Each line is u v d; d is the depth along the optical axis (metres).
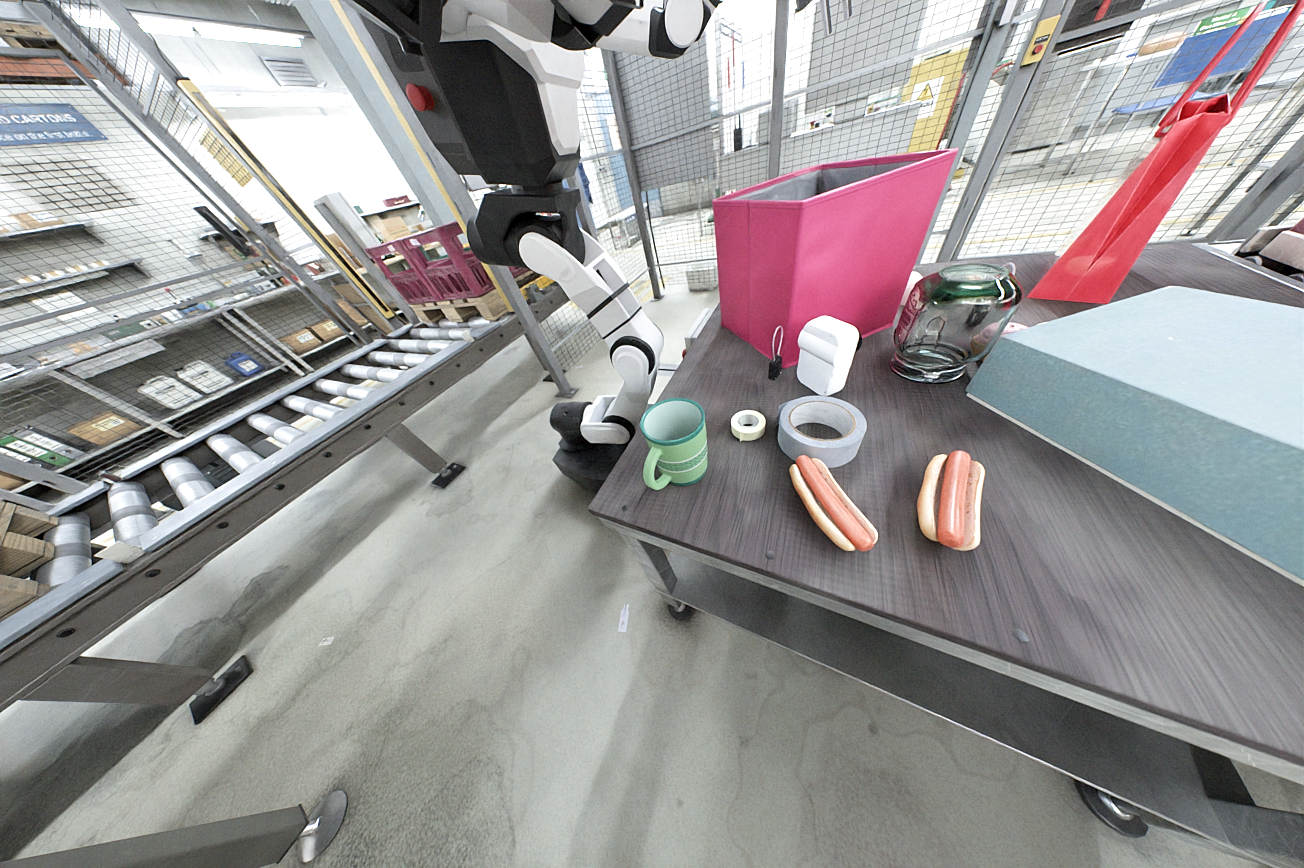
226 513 0.950
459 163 0.581
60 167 1.577
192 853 0.524
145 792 0.842
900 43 1.434
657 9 0.579
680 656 0.797
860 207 0.424
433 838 0.658
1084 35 1.209
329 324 3.789
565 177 0.648
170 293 2.822
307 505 1.672
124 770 0.896
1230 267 0.514
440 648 0.950
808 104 1.686
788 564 0.327
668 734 0.695
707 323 0.807
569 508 1.244
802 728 0.656
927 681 0.524
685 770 0.649
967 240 2.272
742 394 0.556
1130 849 0.482
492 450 1.662
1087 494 0.312
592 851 0.598
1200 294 0.350
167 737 0.937
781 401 0.519
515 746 0.739
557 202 0.615
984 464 0.360
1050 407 0.347
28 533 1.062
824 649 0.585
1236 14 2.277
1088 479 0.323
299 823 0.651
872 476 0.380
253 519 1.001
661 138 1.986
